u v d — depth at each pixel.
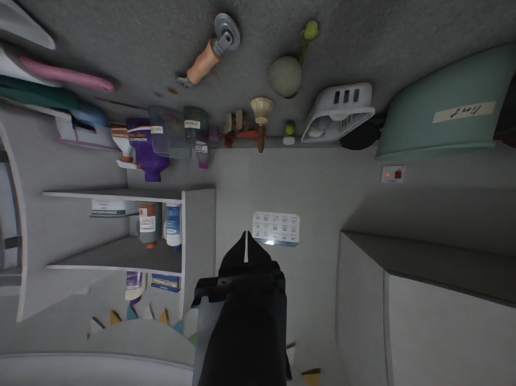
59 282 0.779
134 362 1.040
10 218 1.293
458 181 0.620
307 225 0.750
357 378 0.598
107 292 1.067
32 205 0.693
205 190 0.723
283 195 0.760
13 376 1.144
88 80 0.354
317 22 0.218
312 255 0.760
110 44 0.289
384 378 0.458
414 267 0.447
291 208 0.758
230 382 0.075
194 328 0.958
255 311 0.105
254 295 0.108
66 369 1.103
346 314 0.643
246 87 0.347
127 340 1.061
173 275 0.628
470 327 0.385
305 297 0.790
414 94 0.337
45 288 0.753
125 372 1.032
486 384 0.394
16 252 1.331
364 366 0.544
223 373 0.078
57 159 0.731
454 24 0.247
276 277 0.119
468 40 0.274
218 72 0.308
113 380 1.022
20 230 1.331
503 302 0.378
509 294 0.406
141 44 0.275
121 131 0.664
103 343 1.095
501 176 0.603
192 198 0.627
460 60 0.305
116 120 0.650
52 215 0.731
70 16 0.263
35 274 0.725
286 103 0.408
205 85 0.351
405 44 0.260
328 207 0.720
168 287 0.660
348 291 0.618
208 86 0.353
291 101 0.398
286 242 0.780
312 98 0.382
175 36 0.250
